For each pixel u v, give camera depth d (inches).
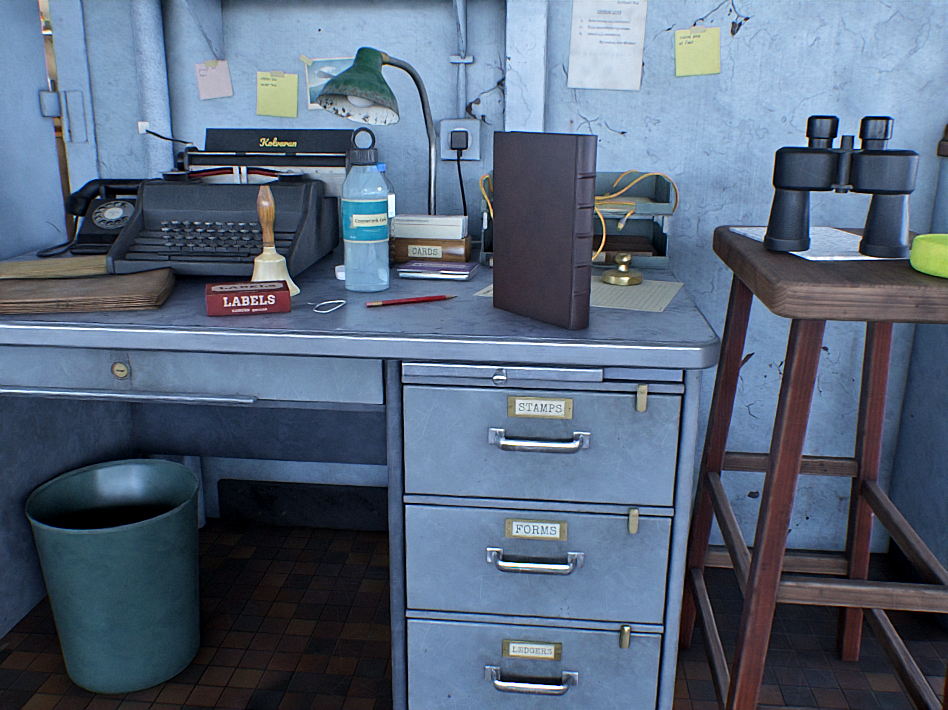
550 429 43.60
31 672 62.01
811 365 41.03
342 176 59.24
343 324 43.53
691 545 62.34
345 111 59.81
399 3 70.17
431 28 70.47
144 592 57.86
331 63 72.01
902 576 75.56
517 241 44.68
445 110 72.20
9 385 46.14
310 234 55.96
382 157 73.83
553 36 69.71
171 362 44.81
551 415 43.33
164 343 43.18
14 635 66.29
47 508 61.51
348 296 49.76
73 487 63.69
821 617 69.47
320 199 58.25
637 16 68.63
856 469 59.29
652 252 64.24
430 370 42.76
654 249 65.56
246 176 59.36
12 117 68.66
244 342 42.74
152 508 66.54
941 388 68.01
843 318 39.02
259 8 71.36
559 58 70.14
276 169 59.44
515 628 47.07
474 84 71.38
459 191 73.99
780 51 68.33
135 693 59.95
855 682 61.61
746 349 75.38
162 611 59.23
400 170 73.99
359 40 71.30
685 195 72.21
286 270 50.07
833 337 74.33
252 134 62.19
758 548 43.86
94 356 45.15
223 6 71.60
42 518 60.81
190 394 44.94
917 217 70.84
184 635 61.64
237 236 54.65
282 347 42.61
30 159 71.27
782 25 67.78
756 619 44.41
